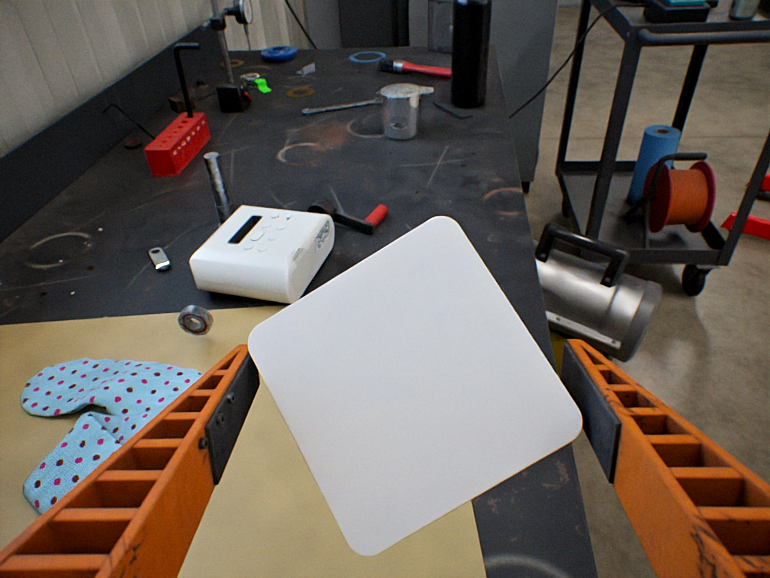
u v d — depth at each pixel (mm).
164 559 106
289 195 887
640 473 114
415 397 149
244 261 637
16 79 879
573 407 142
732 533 96
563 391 143
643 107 3391
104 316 666
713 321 1865
